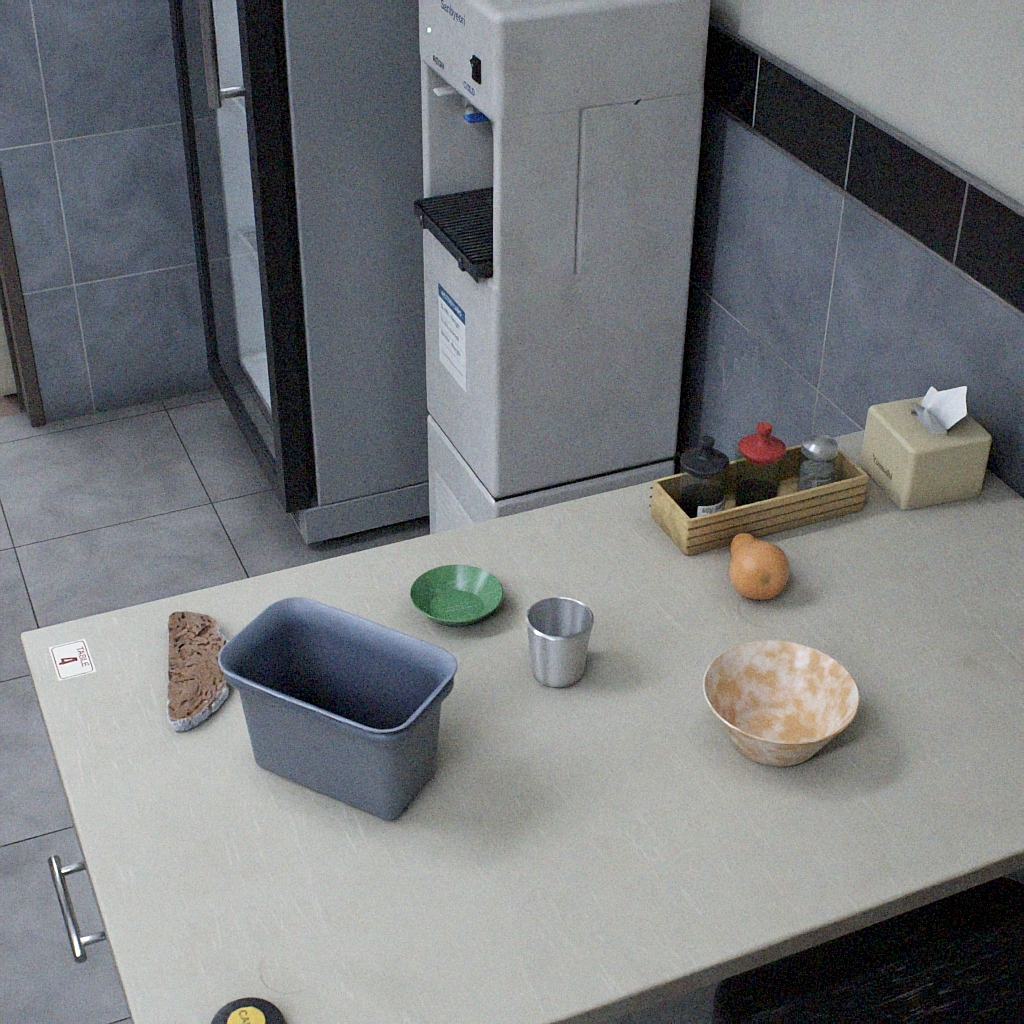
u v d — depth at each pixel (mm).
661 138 2423
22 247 3267
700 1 2321
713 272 2611
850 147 2172
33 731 2701
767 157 2375
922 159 2030
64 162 3206
